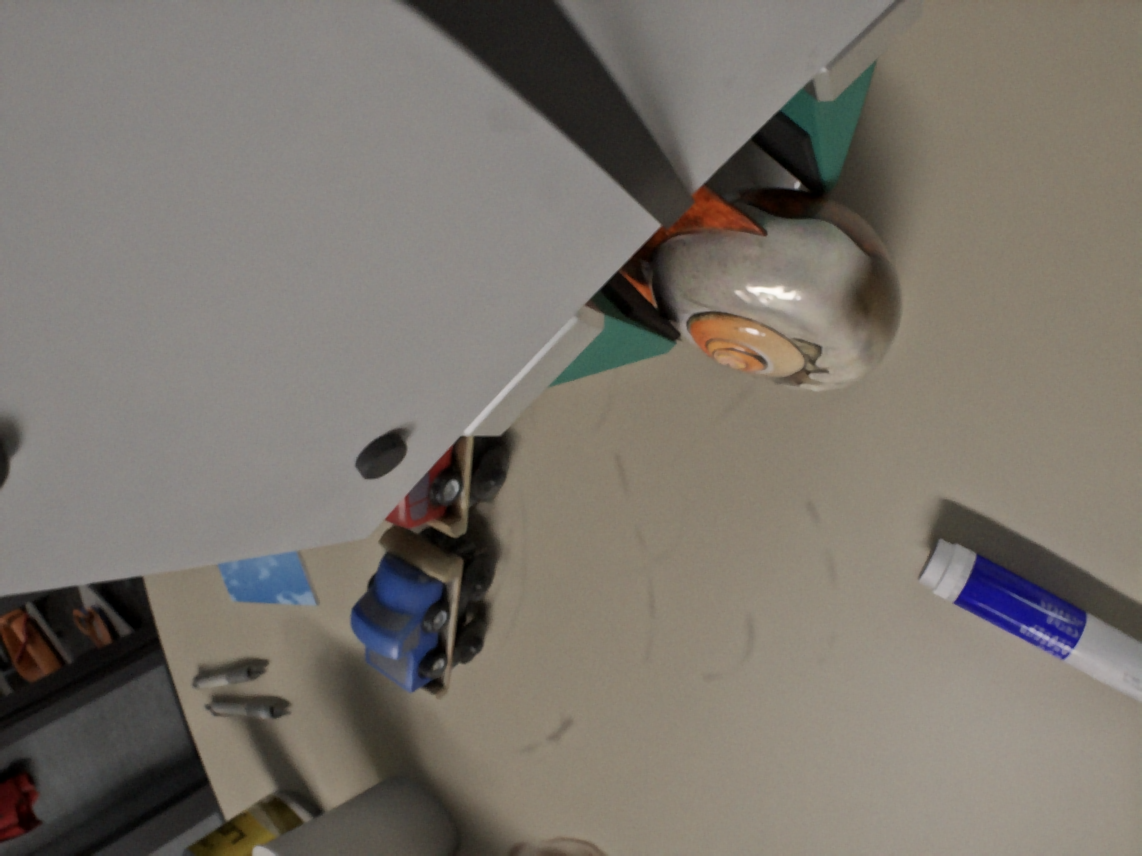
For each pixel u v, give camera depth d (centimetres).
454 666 28.5
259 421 5.9
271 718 43.7
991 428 16.4
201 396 5.1
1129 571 14.9
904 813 20.7
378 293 5.7
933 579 17.0
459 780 33.5
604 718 26.7
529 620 27.2
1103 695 15.9
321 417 6.5
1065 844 17.3
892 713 20.1
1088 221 13.5
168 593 47.6
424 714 33.1
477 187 5.4
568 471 24.2
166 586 47.4
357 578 32.6
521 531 26.1
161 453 5.2
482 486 24.0
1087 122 12.6
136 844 210.4
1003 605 15.9
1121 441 14.4
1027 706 17.5
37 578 5.0
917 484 18.0
